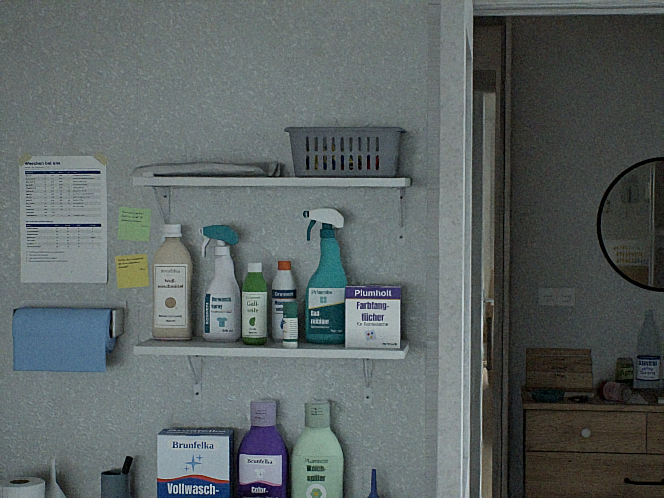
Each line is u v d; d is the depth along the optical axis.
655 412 4.907
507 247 4.745
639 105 5.258
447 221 2.350
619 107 5.266
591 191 5.293
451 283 2.355
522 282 5.340
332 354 3.071
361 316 3.101
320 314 3.171
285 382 3.308
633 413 4.915
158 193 3.320
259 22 3.273
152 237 3.327
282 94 3.275
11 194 3.361
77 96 3.331
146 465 3.356
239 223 3.302
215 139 3.298
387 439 3.287
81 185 3.339
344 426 3.297
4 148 3.357
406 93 3.242
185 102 3.302
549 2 3.185
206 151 3.302
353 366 3.288
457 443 2.367
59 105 3.337
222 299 3.197
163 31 3.299
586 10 3.230
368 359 3.277
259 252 3.300
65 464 3.379
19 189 3.358
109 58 3.317
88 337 3.231
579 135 5.288
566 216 5.309
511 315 5.351
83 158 3.335
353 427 3.295
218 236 3.205
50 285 3.361
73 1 3.320
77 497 3.380
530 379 5.230
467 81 3.117
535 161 5.312
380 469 3.293
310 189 3.279
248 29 3.276
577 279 5.316
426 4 3.227
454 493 2.372
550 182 5.309
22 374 3.380
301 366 3.302
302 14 3.260
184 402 3.338
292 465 3.213
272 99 3.278
